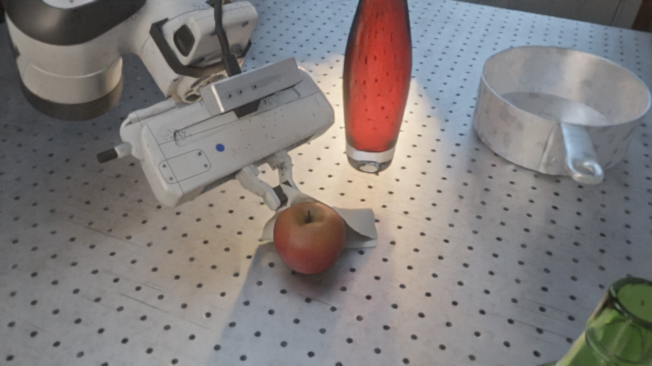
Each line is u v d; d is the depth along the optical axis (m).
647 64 0.875
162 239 0.547
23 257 0.524
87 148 0.665
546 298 0.499
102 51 0.474
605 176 0.644
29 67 0.484
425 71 0.840
